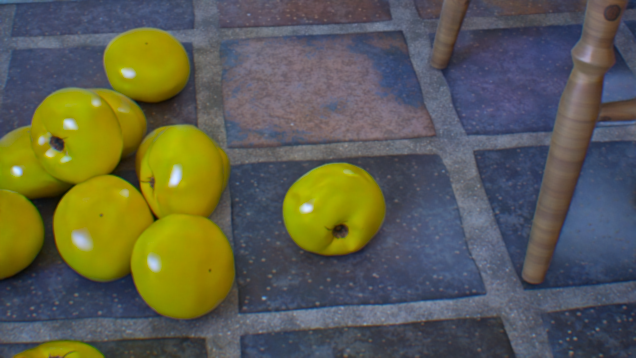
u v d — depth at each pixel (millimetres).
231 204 1199
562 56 1473
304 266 1117
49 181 1151
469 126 1333
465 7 1388
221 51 1461
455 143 1307
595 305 1080
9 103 1343
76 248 1053
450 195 1221
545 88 1407
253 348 1018
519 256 1137
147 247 1007
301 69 1430
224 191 1219
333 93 1385
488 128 1330
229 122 1327
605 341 1034
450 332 1043
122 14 1535
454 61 1456
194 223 1028
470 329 1047
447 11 1392
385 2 1584
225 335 1034
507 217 1191
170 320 1048
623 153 1293
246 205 1197
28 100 1350
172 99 1363
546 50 1485
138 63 1321
